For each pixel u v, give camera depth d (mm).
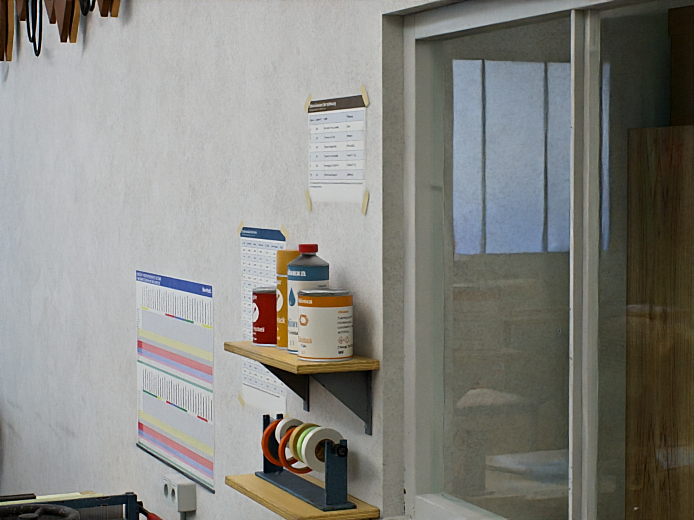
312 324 2787
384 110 2781
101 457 4824
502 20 2442
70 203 5142
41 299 5622
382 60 2774
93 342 4886
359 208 2885
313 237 3106
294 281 2894
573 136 2264
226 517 3672
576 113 2263
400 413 2824
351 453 2950
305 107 3124
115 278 4605
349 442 2958
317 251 2917
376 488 2843
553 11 2297
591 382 2281
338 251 2986
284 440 2970
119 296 4566
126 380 4514
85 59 4894
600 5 2203
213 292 3724
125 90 4445
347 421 2964
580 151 2269
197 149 3816
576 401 2287
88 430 4979
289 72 3209
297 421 3033
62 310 5297
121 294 4544
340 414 2996
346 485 2837
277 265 2982
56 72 5294
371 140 2826
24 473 6005
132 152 4389
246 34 3455
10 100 6087
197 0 3786
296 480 3056
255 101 3410
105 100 4666
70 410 5219
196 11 3796
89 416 4962
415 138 2754
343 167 2950
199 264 3823
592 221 2268
